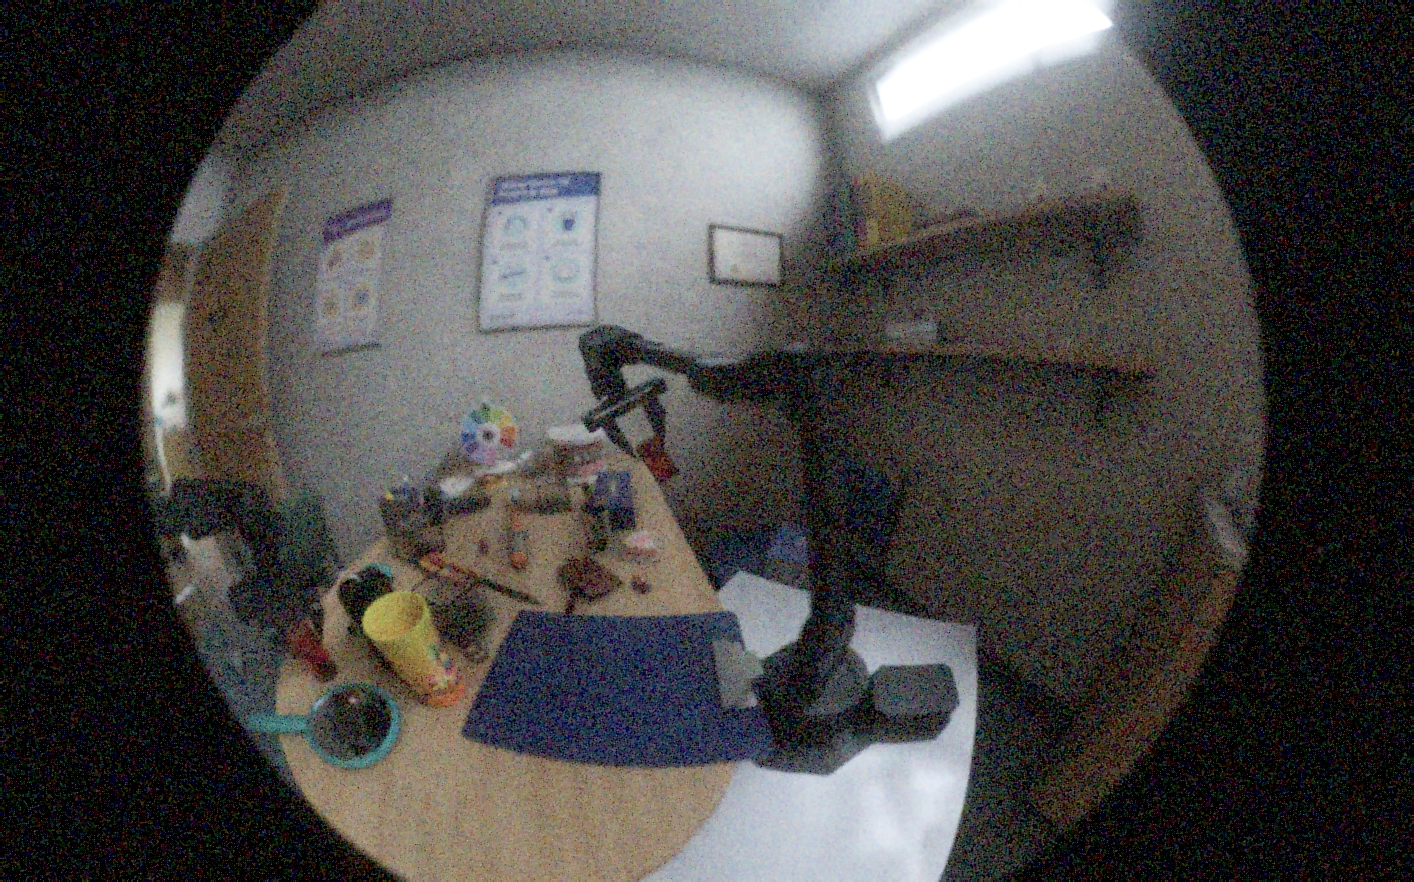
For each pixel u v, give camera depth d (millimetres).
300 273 602
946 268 908
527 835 76
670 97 1010
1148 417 295
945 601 927
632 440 1220
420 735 134
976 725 467
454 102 709
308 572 155
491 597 394
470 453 882
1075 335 503
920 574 1071
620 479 790
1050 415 606
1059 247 487
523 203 937
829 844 99
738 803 169
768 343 1332
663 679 290
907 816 104
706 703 257
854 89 1014
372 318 805
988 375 815
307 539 416
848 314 1442
